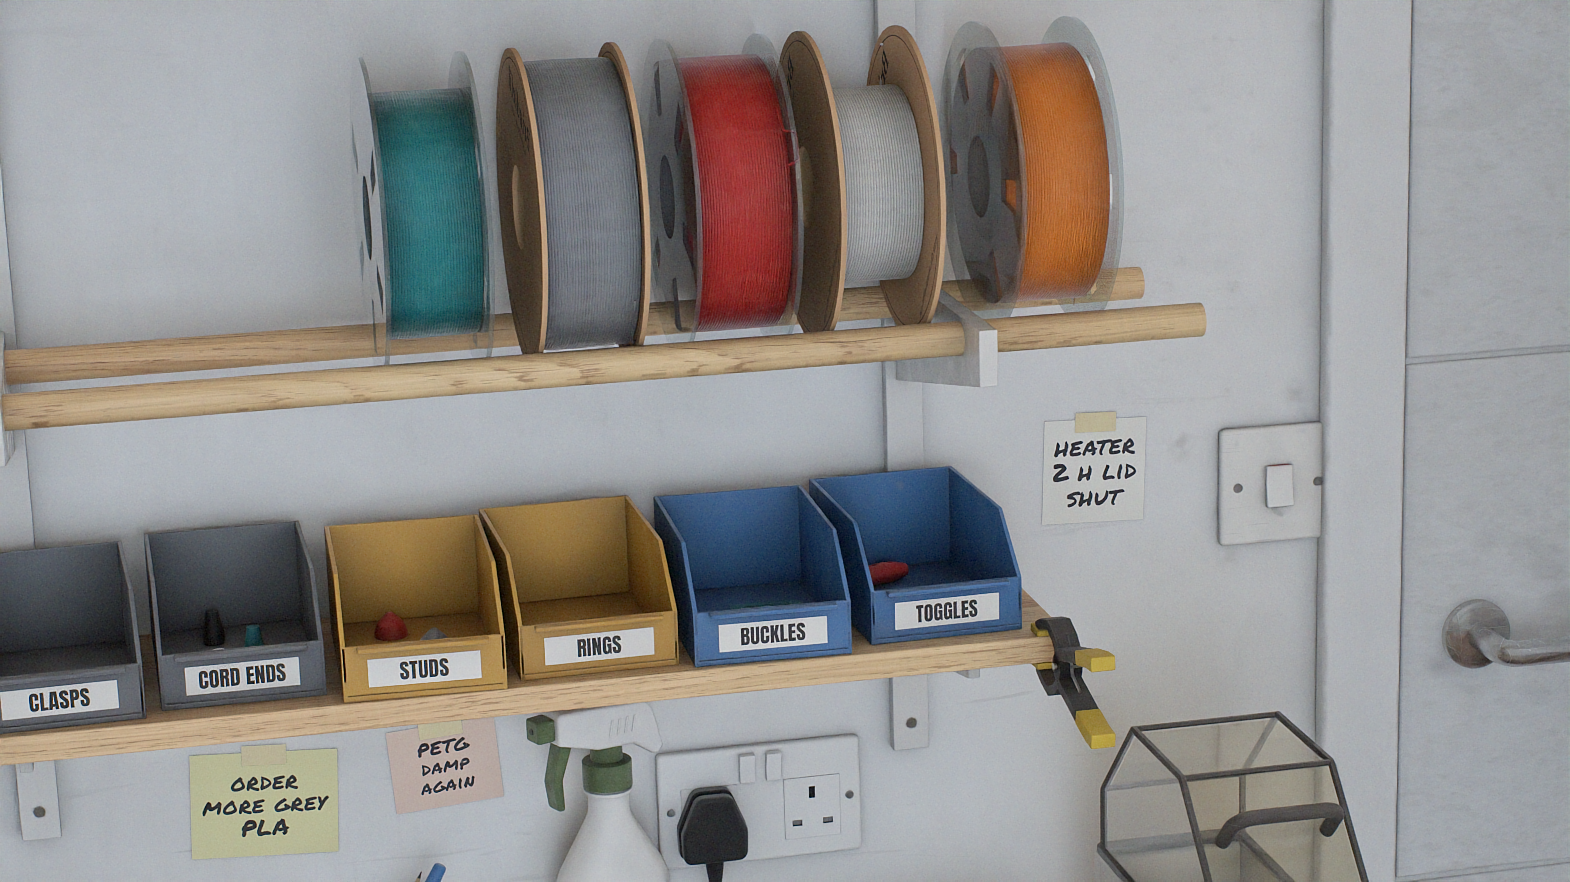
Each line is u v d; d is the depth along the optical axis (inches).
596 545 86.80
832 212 79.40
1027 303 86.47
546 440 87.19
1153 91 88.57
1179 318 82.19
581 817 90.00
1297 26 89.03
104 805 86.94
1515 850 96.84
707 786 90.22
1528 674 95.50
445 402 86.34
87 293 83.58
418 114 78.16
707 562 87.22
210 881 88.10
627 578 87.23
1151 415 90.82
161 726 78.63
